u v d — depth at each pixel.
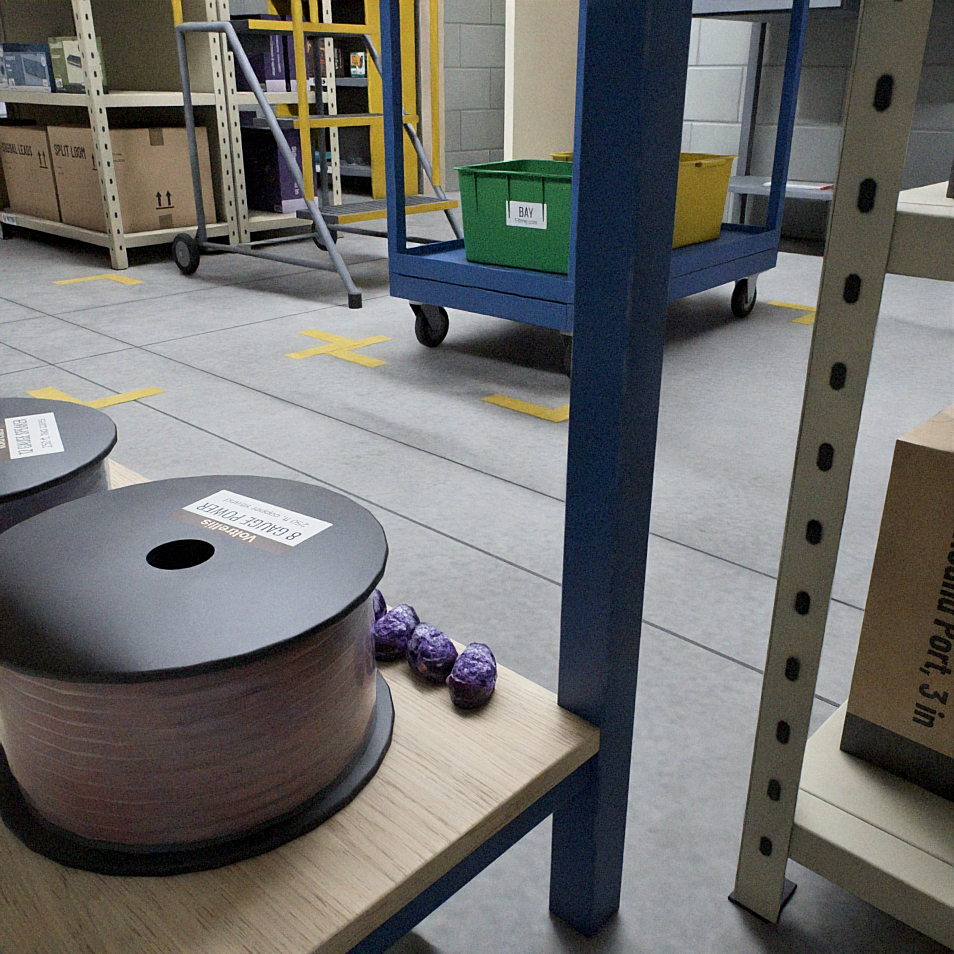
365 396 1.879
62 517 0.622
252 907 0.494
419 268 2.056
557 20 4.771
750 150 3.653
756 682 0.999
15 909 0.493
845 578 1.205
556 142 5.029
